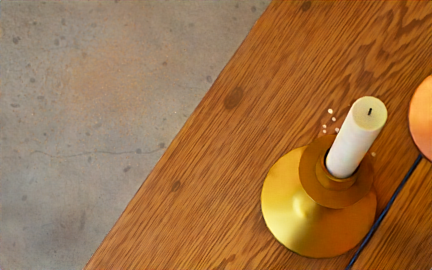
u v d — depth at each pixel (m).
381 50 0.831
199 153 0.817
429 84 0.819
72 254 1.736
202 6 1.806
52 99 1.778
